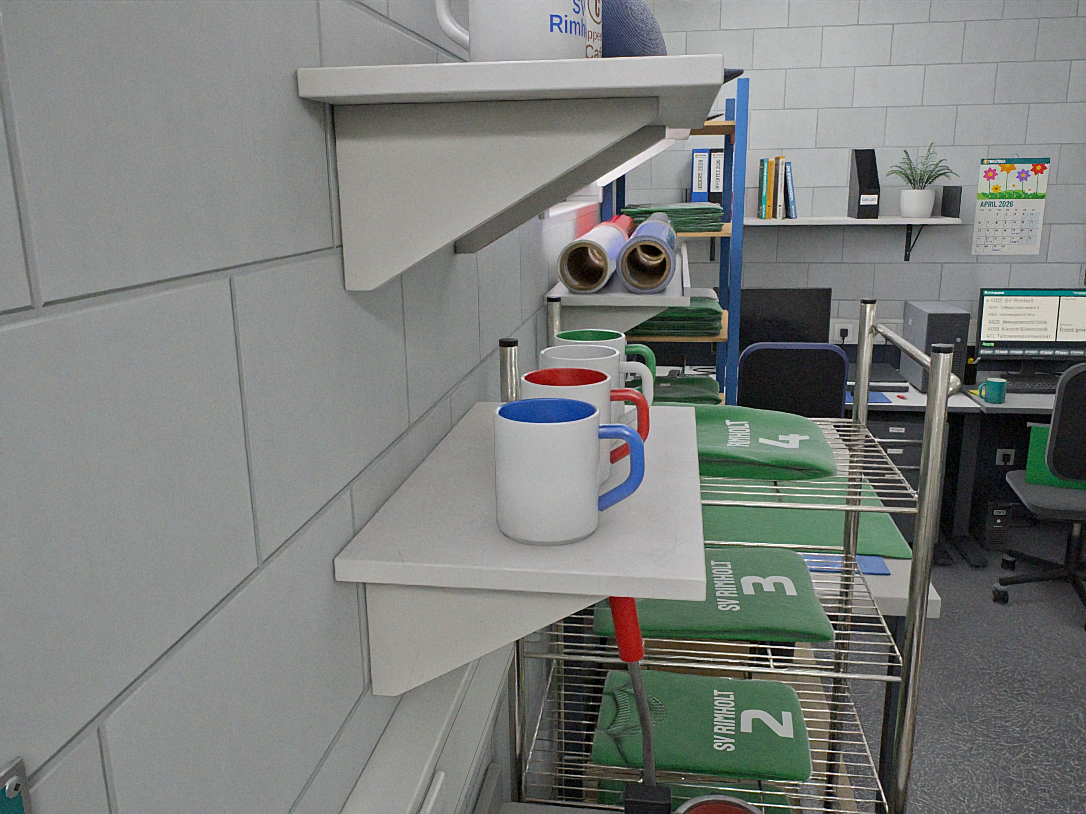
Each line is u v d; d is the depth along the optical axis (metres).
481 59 0.595
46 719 0.355
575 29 0.592
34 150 0.341
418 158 0.628
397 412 0.798
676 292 1.665
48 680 0.356
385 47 0.743
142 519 0.417
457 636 0.717
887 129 4.126
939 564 3.900
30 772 0.347
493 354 1.215
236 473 0.506
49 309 0.352
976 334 4.040
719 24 4.124
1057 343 3.988
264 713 0.548
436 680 0.854
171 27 0.431
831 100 4.132
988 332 4.018
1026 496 3.407
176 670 0.449
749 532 1.946
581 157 0.611
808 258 4.318
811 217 4.194
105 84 0.383
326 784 0.651
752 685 1.564
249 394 0.519
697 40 4.155
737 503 1.152
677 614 1.327
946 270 4.237
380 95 0.564
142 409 0.415
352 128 0.630
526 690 1.569
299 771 0.603
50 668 0.357
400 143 0.628
